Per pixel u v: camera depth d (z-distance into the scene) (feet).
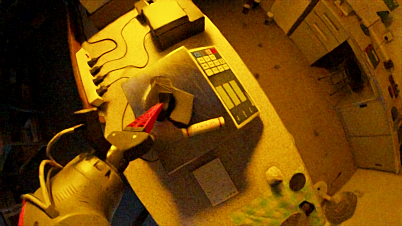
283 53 4.977
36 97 4.861
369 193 2.826
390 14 1.275
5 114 2.483
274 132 1.683
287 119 4.707
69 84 4.975
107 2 1.561
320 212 1.536
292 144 1.663
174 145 1.294
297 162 1.637
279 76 4.875
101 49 1.842
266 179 1.624
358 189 3.454
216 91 1.447
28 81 4.268
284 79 4.861
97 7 1.523
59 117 4.825
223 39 1.821
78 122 0.607
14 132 3.685
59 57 5.164
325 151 4.550
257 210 1.577
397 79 2.117
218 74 1.524
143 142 0.795
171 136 1.303
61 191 0.397
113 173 0.618
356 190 3.427
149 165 1.660
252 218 1.566
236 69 1.772
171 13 1.412
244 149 1.668
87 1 1.323
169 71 1.368
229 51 1.800
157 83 1.251
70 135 4.736
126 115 1.727
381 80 2.295
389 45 1.936
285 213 1.559
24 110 3.579
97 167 0.580
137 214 4.407
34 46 5.401
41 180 0.334
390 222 1.189
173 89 1.306
